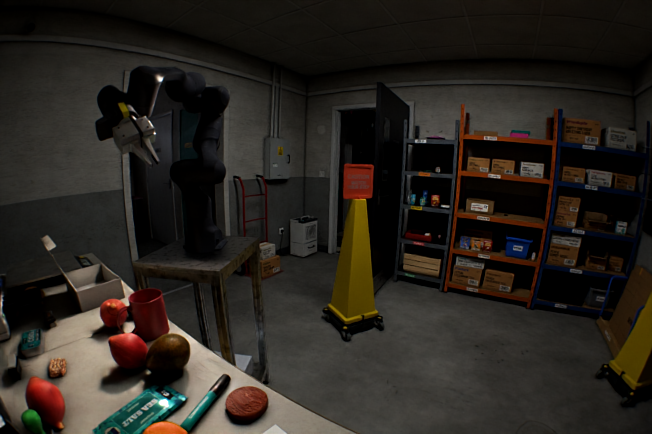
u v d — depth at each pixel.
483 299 2.736
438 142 2.699
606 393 1.237
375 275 2.797
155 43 1.969
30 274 0.642
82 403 0.320
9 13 0.767
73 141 1.589
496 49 2.357
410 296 2.829
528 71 2.457
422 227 3.405
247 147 3.172
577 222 2.476
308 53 2.933
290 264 3.643
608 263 2.098
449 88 2.936
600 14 1.245
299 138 3.948
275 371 1.669
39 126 1.325
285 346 1.944
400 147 3.043
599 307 2.135
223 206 3.021
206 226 1.109
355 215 2.034
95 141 1.746
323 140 3.909
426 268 3.056
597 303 2.142
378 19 2.086
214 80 2.606
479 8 1.691
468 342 2.007
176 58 2.166
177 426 0.282
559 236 2.284
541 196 2.632
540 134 2.536
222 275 0.957
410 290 2.973
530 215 2.736
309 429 0.371
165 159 3.806
